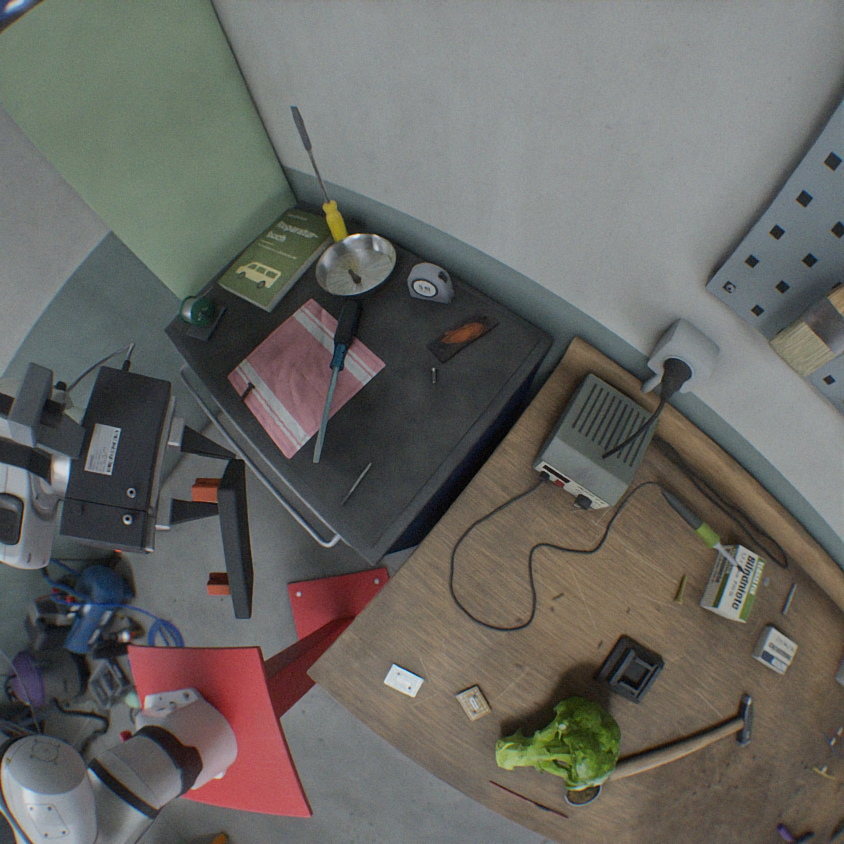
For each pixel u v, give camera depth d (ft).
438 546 1.666
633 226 1.029
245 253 2.129
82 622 3.319
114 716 3.554
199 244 2.135
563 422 1.513
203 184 1.846
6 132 0.940
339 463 1.669
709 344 1.116
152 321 3.404
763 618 1.322
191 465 5.049
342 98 1.328
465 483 3.028
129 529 0.557
